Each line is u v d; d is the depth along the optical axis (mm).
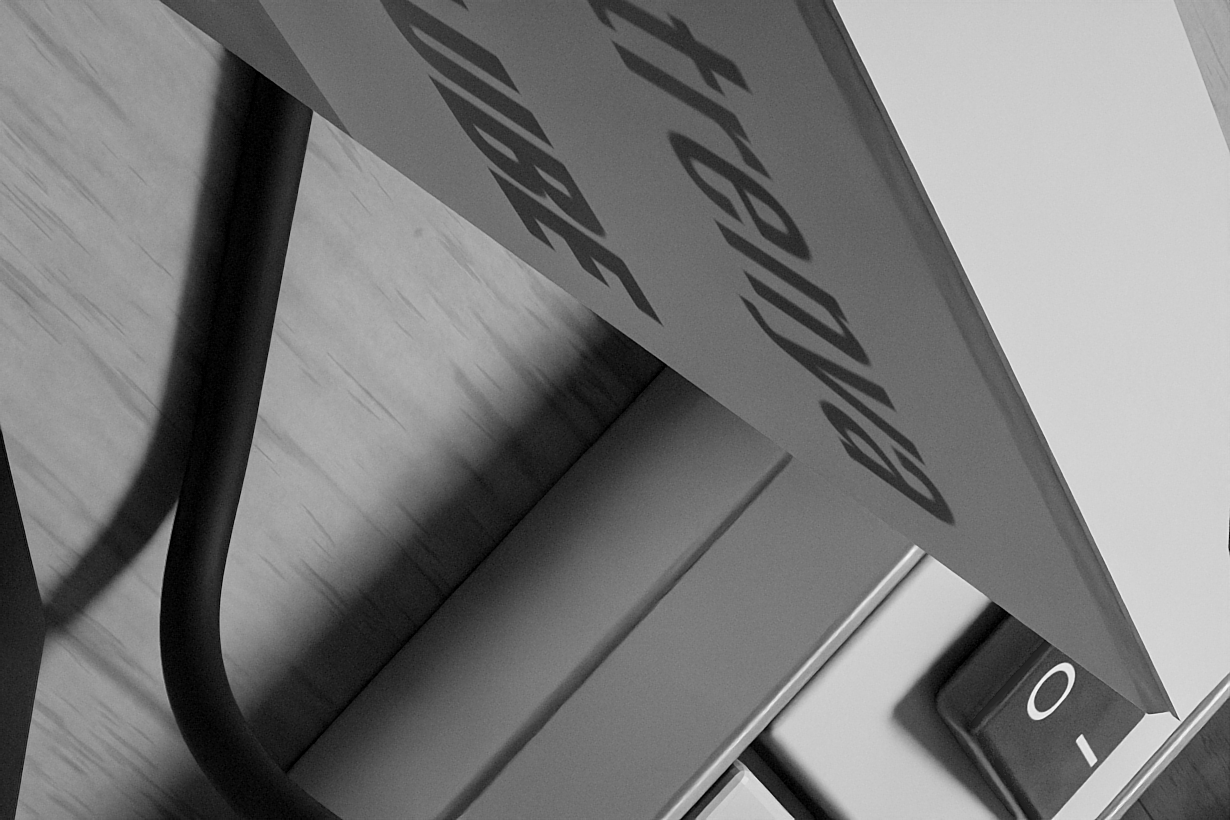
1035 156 125
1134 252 133
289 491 289
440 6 159
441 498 303
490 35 155
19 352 261
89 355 266
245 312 268
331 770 304
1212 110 131
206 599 274
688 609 294
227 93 261
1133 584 146
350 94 197
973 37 119
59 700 284
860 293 138
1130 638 150
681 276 163
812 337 151
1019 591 157
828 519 292
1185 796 1966
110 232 260
